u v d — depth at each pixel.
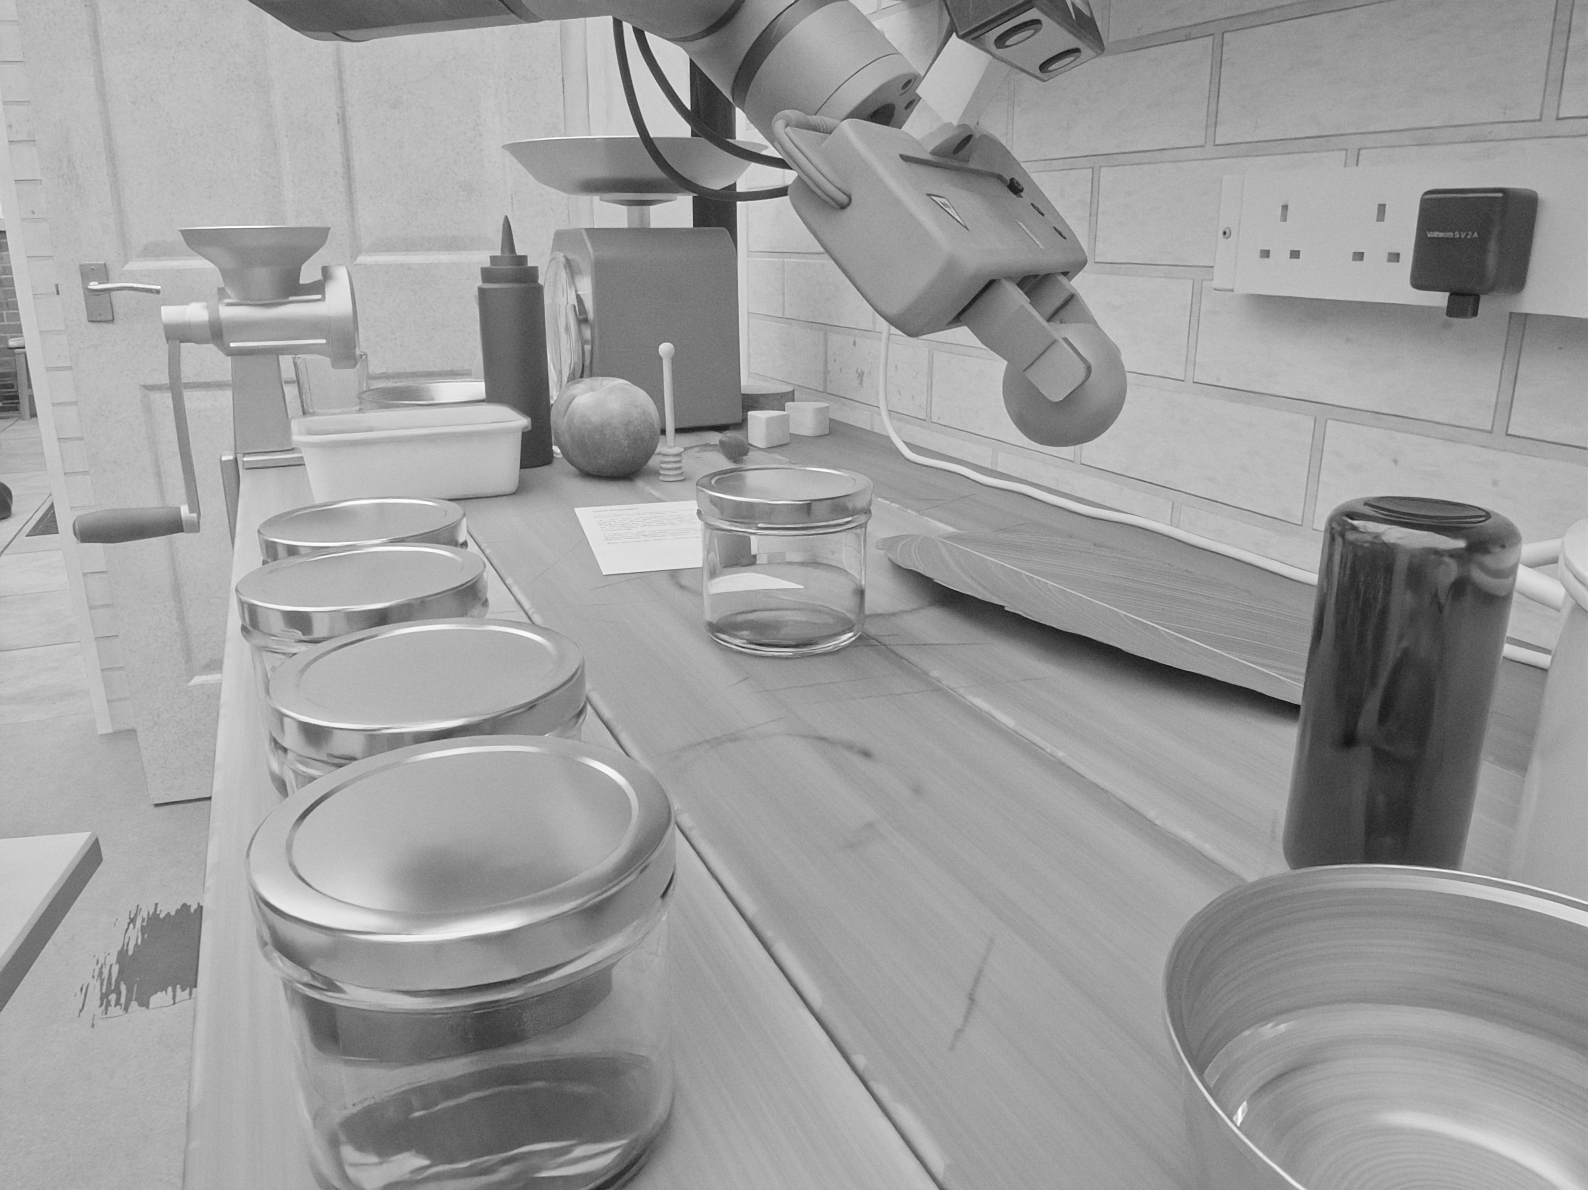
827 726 0.467
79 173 1.891
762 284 1.398
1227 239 0.674
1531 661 0.526
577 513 0.822
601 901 0.207
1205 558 0.709
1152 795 0.408
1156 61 0.750
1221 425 0.740
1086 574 0.672
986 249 0.392
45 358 2.325
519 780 0.250
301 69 1.958
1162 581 0.660
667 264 1.102
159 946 1.787
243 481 0.941
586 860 0.218
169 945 1.790
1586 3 0.498
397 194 2.070
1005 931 0.328
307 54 1.955
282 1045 0.280
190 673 2.185
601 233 1.090
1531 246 0.504
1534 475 0.552
